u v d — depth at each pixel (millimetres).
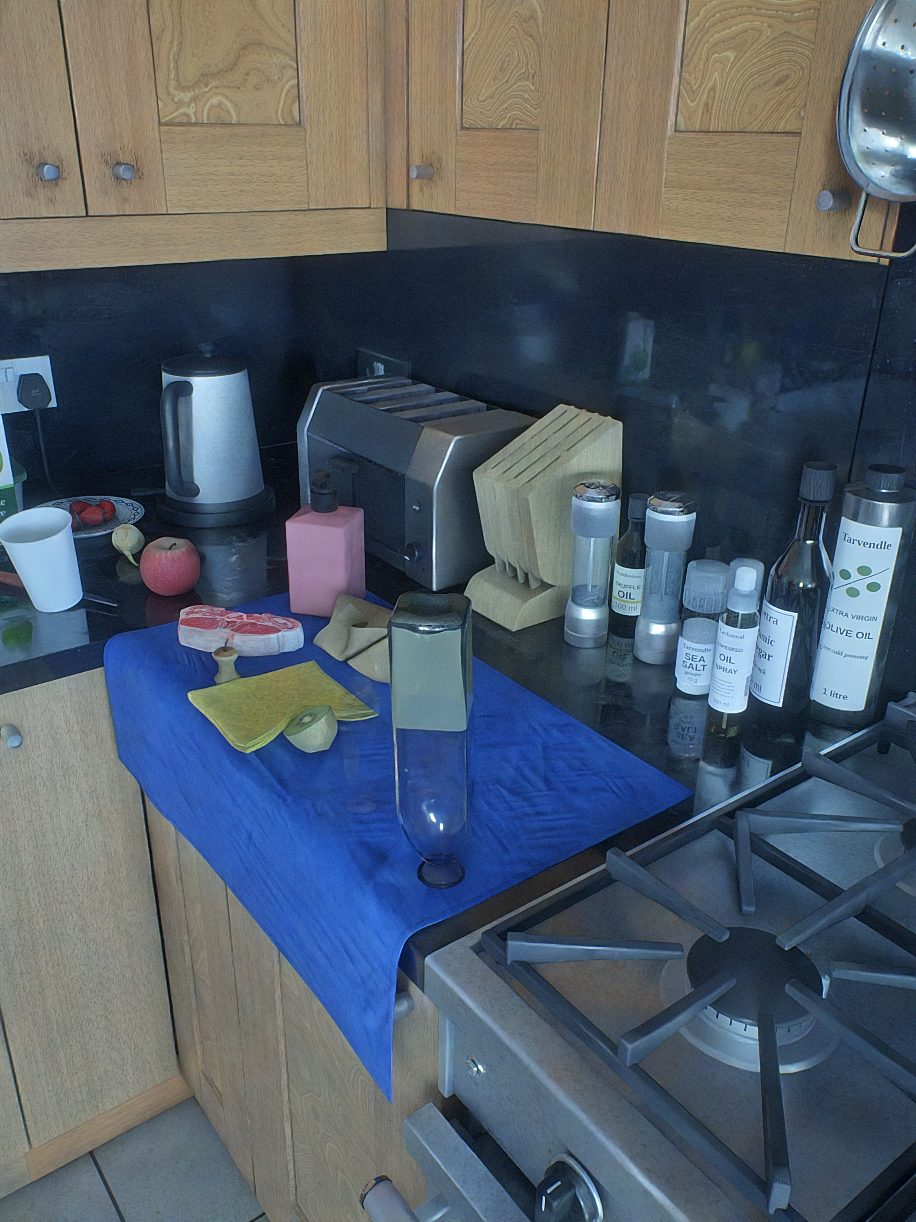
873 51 883
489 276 1485
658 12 1148
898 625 1093
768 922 835
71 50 1301
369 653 1160
